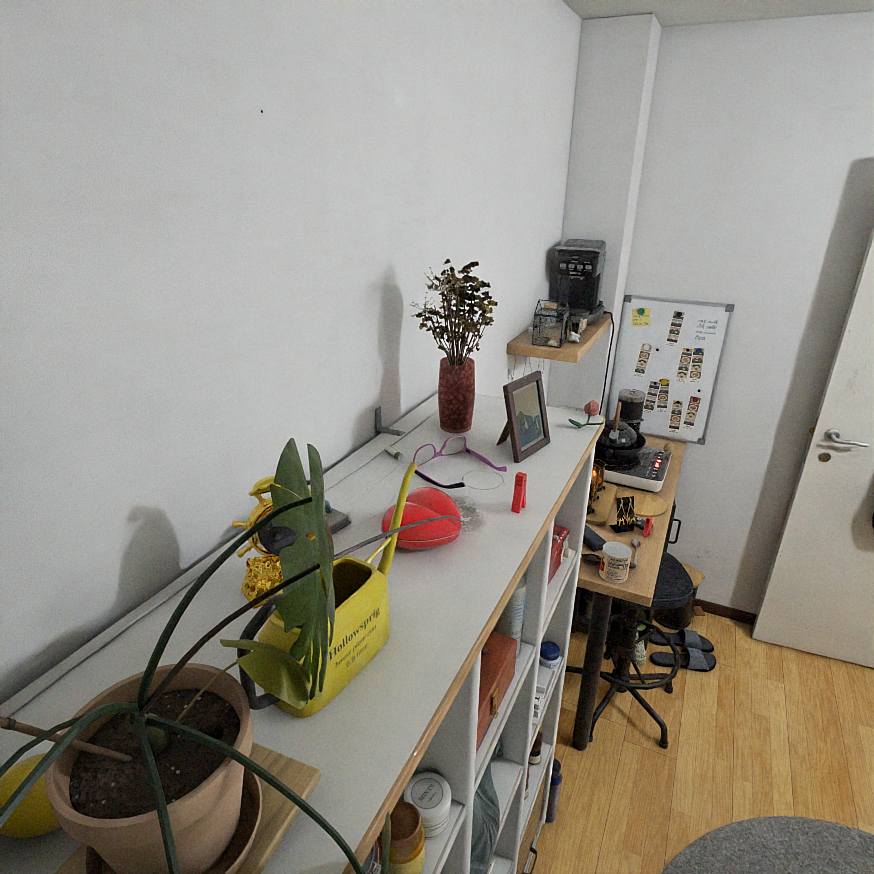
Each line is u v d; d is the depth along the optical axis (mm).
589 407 1333
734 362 2452
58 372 615
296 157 879
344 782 537
